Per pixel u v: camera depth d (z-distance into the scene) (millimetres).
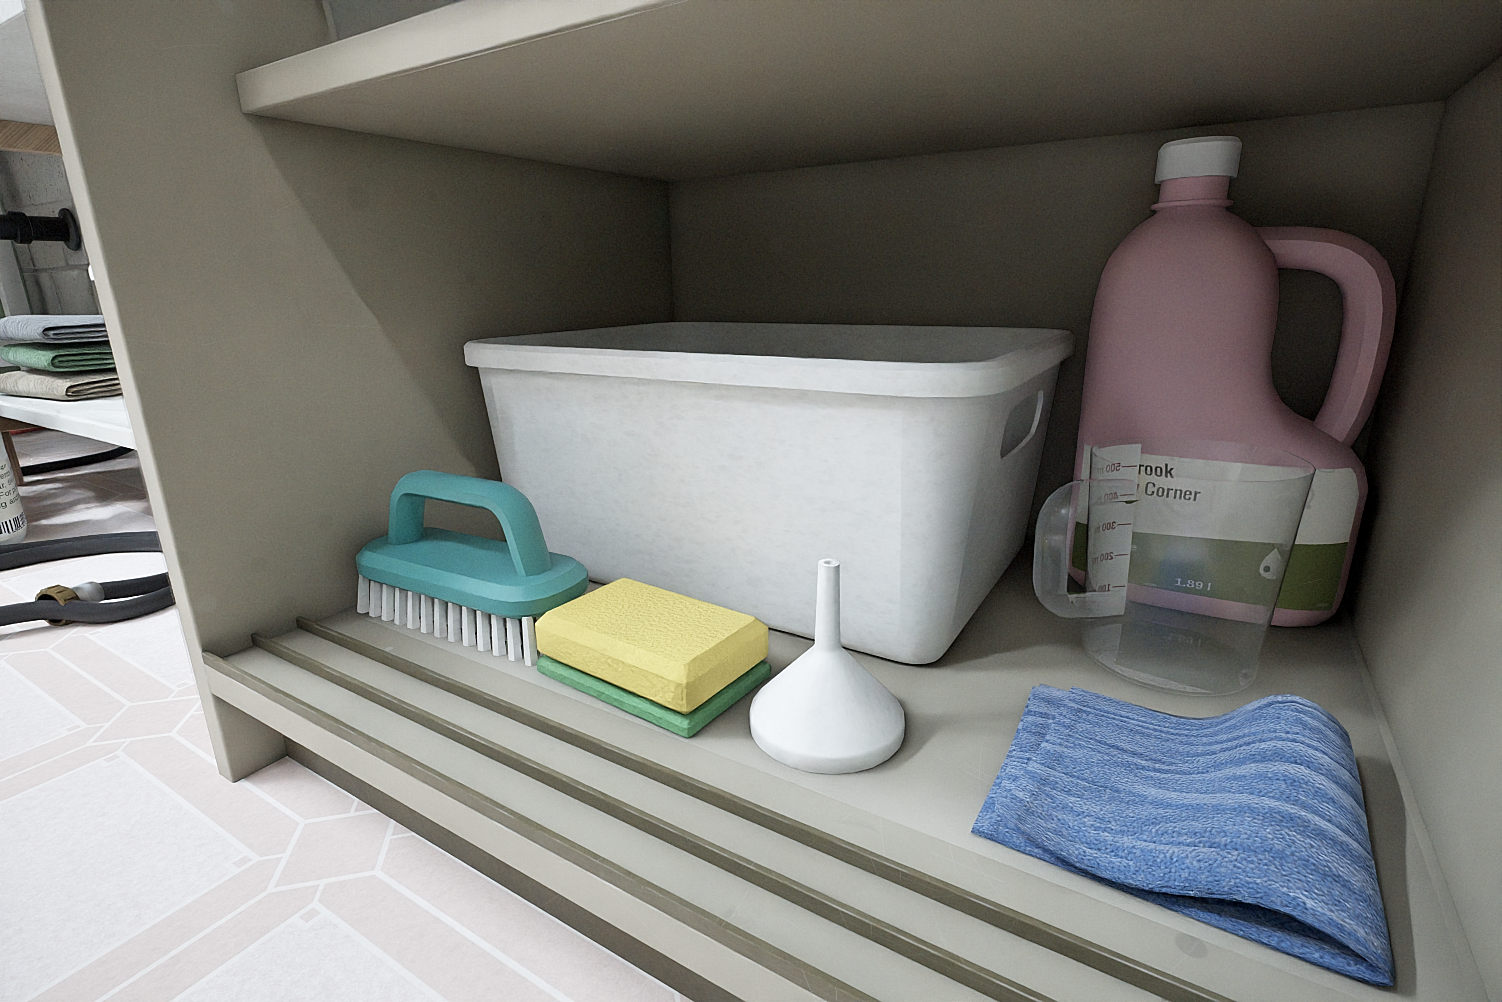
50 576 735
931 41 284
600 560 482
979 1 243
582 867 256
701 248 673
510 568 415
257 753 432
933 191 553
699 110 392
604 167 582
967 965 210
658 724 335
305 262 417
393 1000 293
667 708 336
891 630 379
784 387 356
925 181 554
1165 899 238
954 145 510
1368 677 368
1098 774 290
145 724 482
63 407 887
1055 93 369
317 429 436
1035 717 330
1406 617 327
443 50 295
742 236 648
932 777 300
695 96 362
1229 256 391
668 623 363
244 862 365
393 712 352
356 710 354
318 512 443
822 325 609
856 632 391
